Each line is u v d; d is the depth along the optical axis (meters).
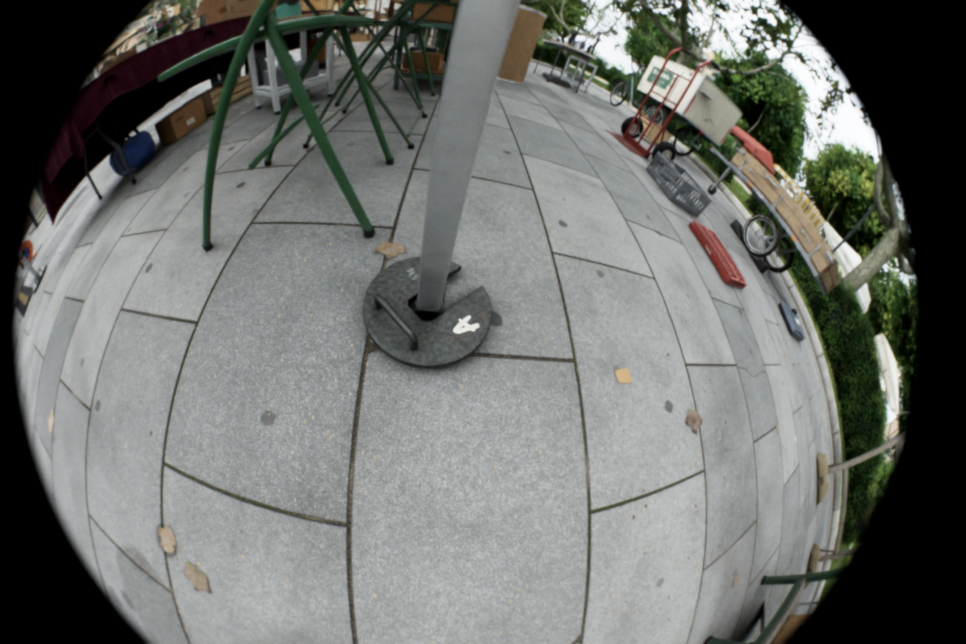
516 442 0.404
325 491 0.308
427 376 0.430
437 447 0.378
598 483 0.388
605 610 0.254
